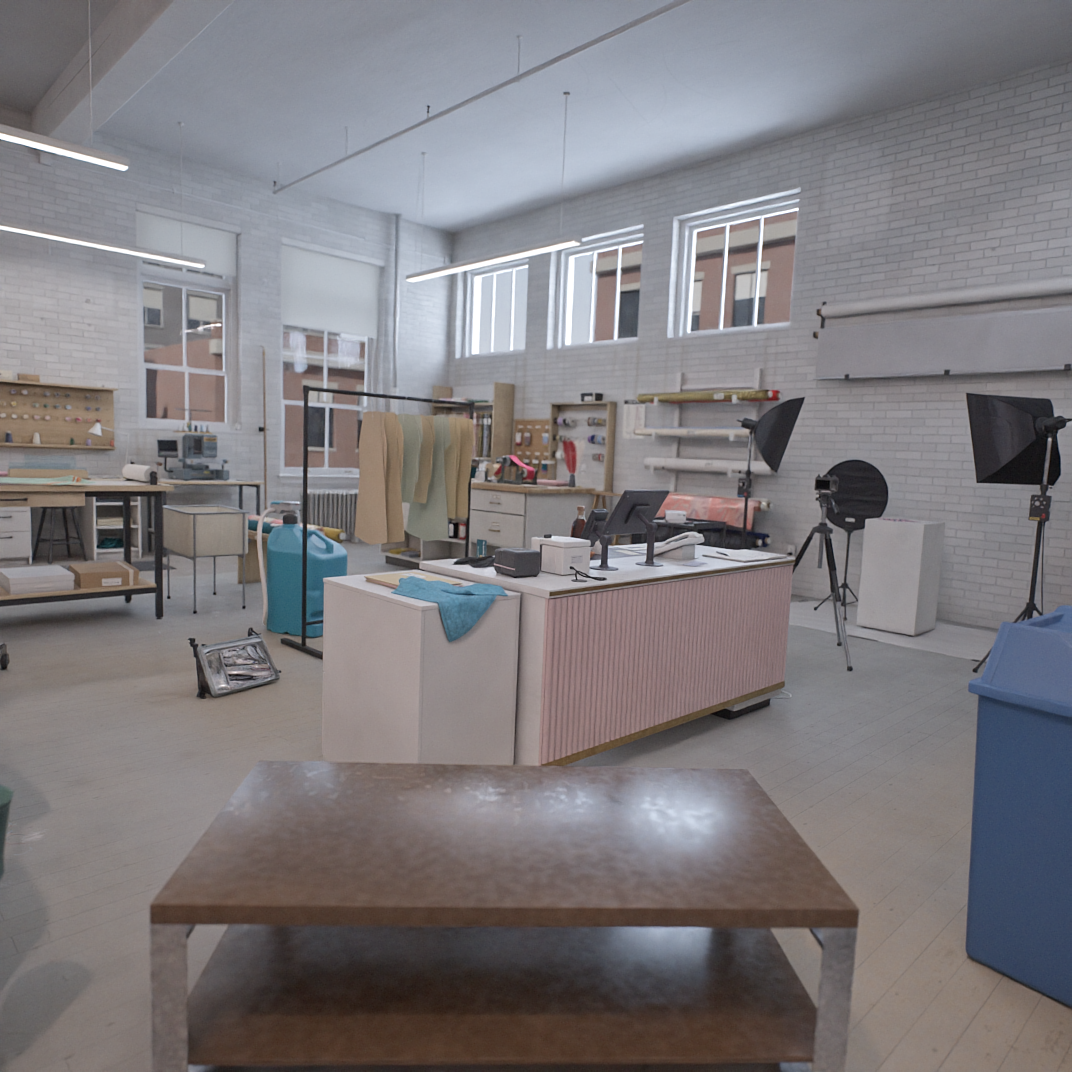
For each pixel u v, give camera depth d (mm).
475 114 6896
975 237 6034
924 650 5217
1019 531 5906
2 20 5649
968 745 3440
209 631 4928
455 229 10508
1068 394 5643
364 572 7495
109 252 7811
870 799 2838
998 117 5886
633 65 5921
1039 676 1761
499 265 10194
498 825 1596
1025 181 5778
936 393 6288
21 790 2631
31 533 7599
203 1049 1337
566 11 5237
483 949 1637
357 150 7849
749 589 3537
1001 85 5862
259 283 8893
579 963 1604
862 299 6683
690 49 5656
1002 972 1867
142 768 2846
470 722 2608
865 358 6533
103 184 7712
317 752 3061
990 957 1882
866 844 2498
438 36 5621
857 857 2412
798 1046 1400
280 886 1344
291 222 9079
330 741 2869
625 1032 1417
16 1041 1546
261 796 1682
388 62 6030
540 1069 1530
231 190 8570
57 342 7582
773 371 7312
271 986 1499
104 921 1939
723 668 3453
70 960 1790
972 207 6040
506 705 2717
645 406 8403
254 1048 1344
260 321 8948
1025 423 4670
